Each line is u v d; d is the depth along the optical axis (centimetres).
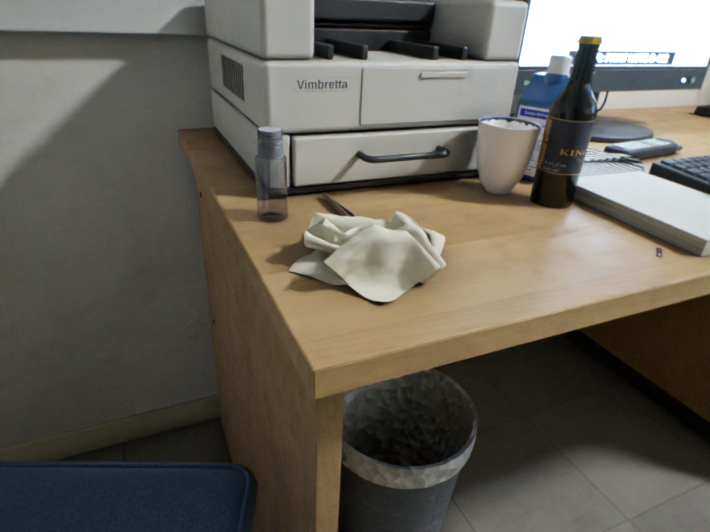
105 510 52.9
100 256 98.8
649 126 114.8
